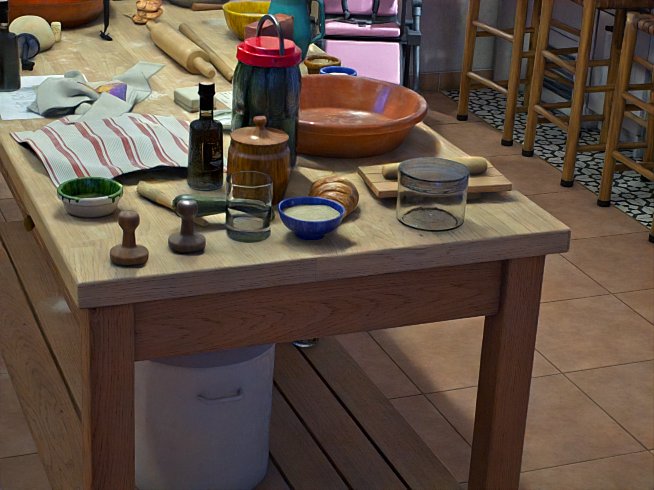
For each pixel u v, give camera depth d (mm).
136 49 3326
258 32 2527
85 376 2244
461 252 2336
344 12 5201
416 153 2728
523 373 2527
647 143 5100
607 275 4343
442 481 2837
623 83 4710
